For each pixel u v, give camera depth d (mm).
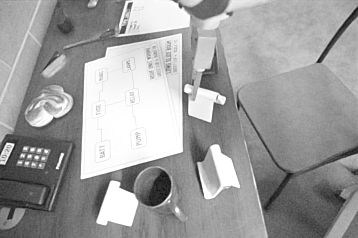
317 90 874
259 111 869
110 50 827
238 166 527
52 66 847
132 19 885
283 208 1117
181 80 681
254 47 1640
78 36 916
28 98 807
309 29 1607
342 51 1461
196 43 422
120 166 592
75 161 635
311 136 788
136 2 935
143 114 654
